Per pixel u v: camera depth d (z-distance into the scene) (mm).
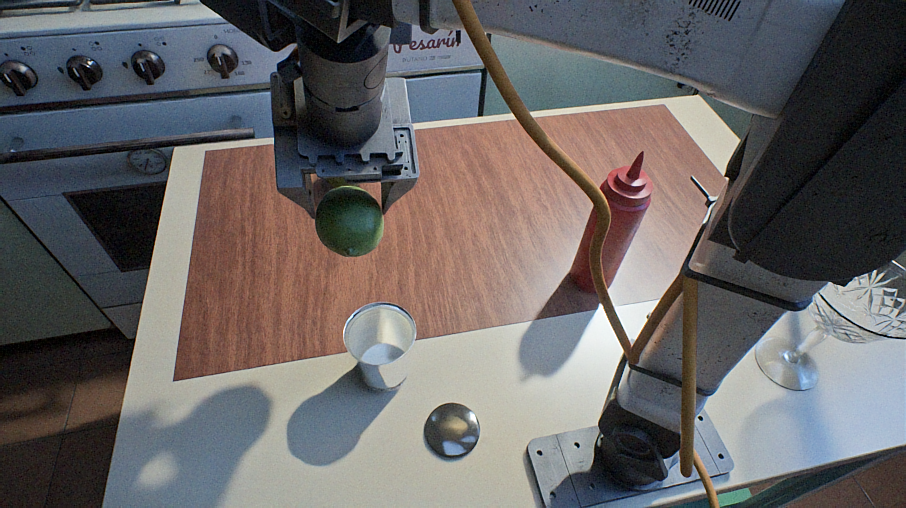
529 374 576
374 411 542
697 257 283
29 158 804
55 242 1007
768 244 227
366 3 256
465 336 605
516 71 960
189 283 638
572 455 510
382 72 332
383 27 310
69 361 1316
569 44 230
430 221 721
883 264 208
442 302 633
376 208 471
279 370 568
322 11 263
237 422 529
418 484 497
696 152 842
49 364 1308
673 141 859
